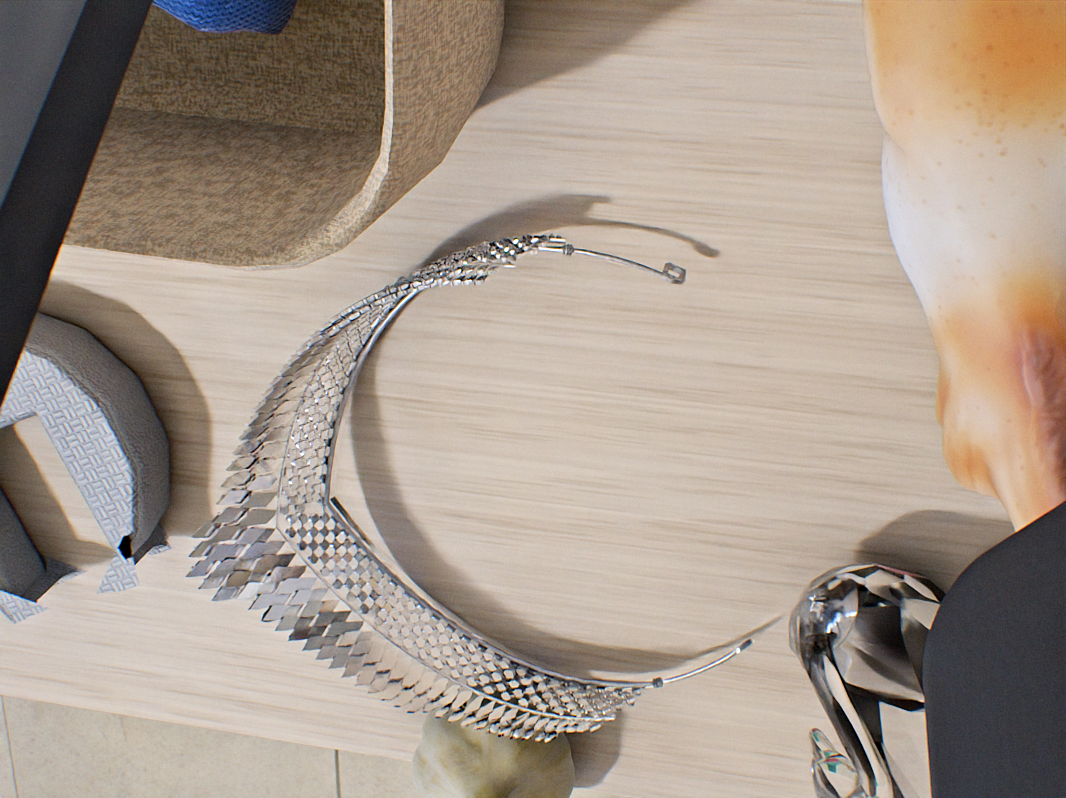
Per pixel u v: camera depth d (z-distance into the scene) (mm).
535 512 493
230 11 406
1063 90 285
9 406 496
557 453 483
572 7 430
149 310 499
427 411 489
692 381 463
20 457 533
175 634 546
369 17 438
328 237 364
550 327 468
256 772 1654
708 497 477
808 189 433
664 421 470
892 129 301
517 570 503
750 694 499
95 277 499
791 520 473
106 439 492
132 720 1668
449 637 519
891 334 443
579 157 446
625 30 429
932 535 464
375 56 442
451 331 476
